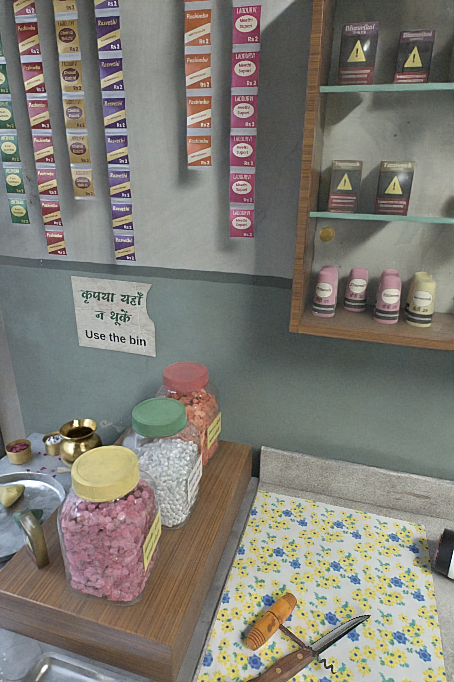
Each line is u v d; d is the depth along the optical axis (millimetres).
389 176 652
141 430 716
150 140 841
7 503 925
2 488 949
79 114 813
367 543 861
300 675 640
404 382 874
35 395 1172
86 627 630
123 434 1033
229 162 815
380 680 636
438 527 902
